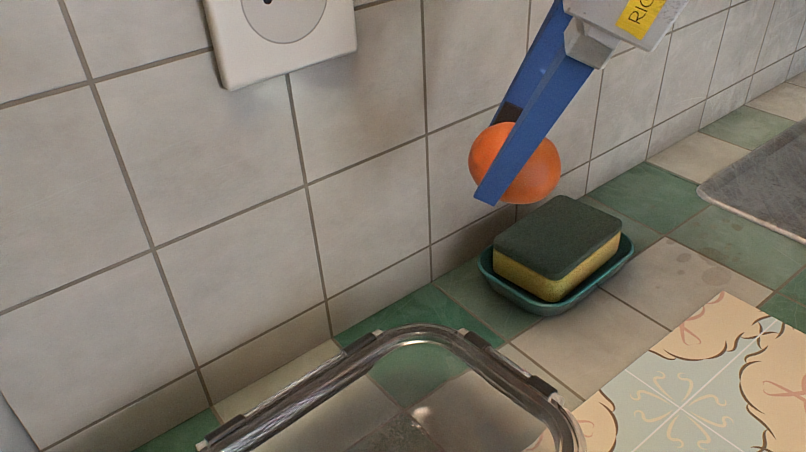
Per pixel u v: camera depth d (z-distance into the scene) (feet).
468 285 1.708
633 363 1.449
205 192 1.161
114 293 1.138
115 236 1.090
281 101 1.174
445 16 1.329
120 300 1.152
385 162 1.412
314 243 1.389
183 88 1.046
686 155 2.203
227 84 1.062
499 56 1.488
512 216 1.827
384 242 1.531
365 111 1.310
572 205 1.726
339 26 1.143
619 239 1.736
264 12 1.041
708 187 2.009
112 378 1.218
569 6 0.798
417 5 1.270
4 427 1.165
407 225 1.556
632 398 1.370
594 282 1.575
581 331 1.547
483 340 1.239
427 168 1.508
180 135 1.080
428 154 1.488
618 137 2.000
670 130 2.200
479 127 1.558
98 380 1.200
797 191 1.974
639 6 0.782
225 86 1.067
